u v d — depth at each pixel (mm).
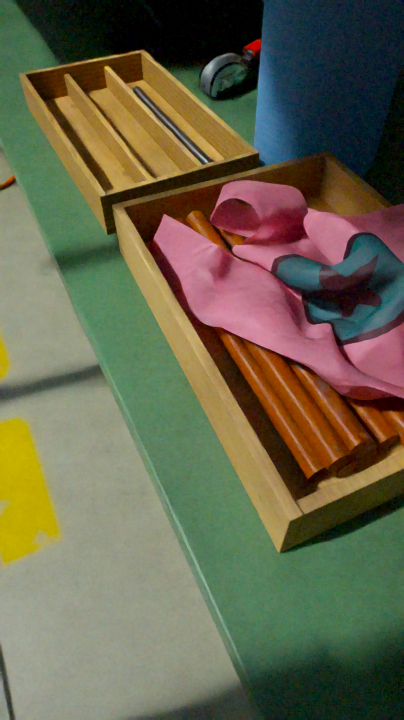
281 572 330
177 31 970
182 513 356
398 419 371
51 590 510
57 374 687
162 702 450
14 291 795
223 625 311
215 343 444
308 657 299
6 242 875
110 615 495
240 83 791
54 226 574
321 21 485
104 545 538
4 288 799
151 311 485
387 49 506
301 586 324
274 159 619
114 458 605
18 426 634
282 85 551
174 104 731
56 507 566
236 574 329
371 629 308
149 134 688
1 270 827
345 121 555
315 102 542
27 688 457
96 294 501
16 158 670
